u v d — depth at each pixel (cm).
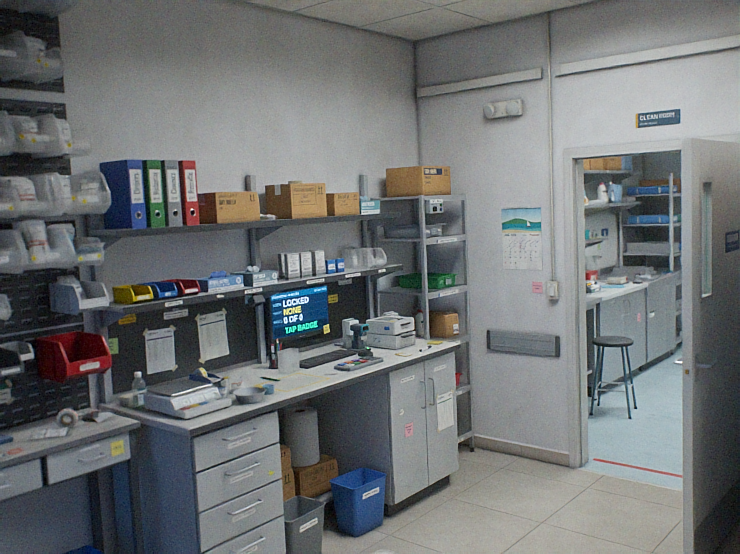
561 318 488.6
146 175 343.4
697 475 344.3
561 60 470.2
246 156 423.5
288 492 403.3
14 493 284.1
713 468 364.3
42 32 330.9
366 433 430.5
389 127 522.4
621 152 450.1
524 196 496.9
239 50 417.5
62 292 328.4
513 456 520.0
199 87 397.3
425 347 449.1
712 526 365.4
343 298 487.1
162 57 379.2
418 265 547.1
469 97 516.6
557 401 496.7
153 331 377.0
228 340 414.5
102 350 333.1
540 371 502.7
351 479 424.3
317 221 426.2
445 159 534.9
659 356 786.7
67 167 340.6
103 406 352.8
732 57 406.1
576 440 489.3
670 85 428.8
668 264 890.7
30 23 325.9
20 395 327.9
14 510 327.8
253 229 422.8
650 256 903.7
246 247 425.4
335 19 467.3
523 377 511.7
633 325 708.3
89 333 339.1
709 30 412.3
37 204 303.7
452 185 533.3
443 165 536.6
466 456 524.3
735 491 397.2
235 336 418.3
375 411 424.1
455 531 406.8
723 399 374.6
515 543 389.9
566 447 495.9
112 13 357.2
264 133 433.5
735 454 395.5
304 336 448.7
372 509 411.4
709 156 344.6
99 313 351.0
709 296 349.9
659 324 763.8
